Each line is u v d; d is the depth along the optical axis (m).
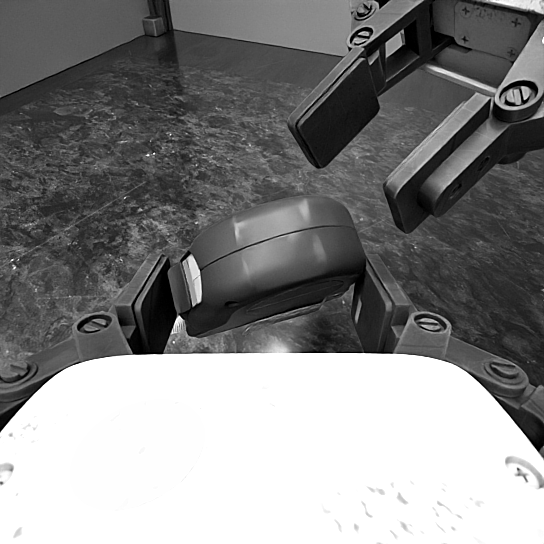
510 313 0.262
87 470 0.052
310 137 0.143
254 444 0.056
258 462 0.053
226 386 0.069
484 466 0.055
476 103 0.105
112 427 0.059
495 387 0.090
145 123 0.435
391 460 0.054
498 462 0.056
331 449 0.055
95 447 0.056
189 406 0.063
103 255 0.284
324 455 0.054
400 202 0.113
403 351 0.092
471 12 0.127
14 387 0.086
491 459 0.056
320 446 0.056
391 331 0.110
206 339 0.237
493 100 0.111
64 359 0.095
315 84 0.544
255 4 0.627
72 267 0.274
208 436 0.057
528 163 0.409
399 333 0.107
